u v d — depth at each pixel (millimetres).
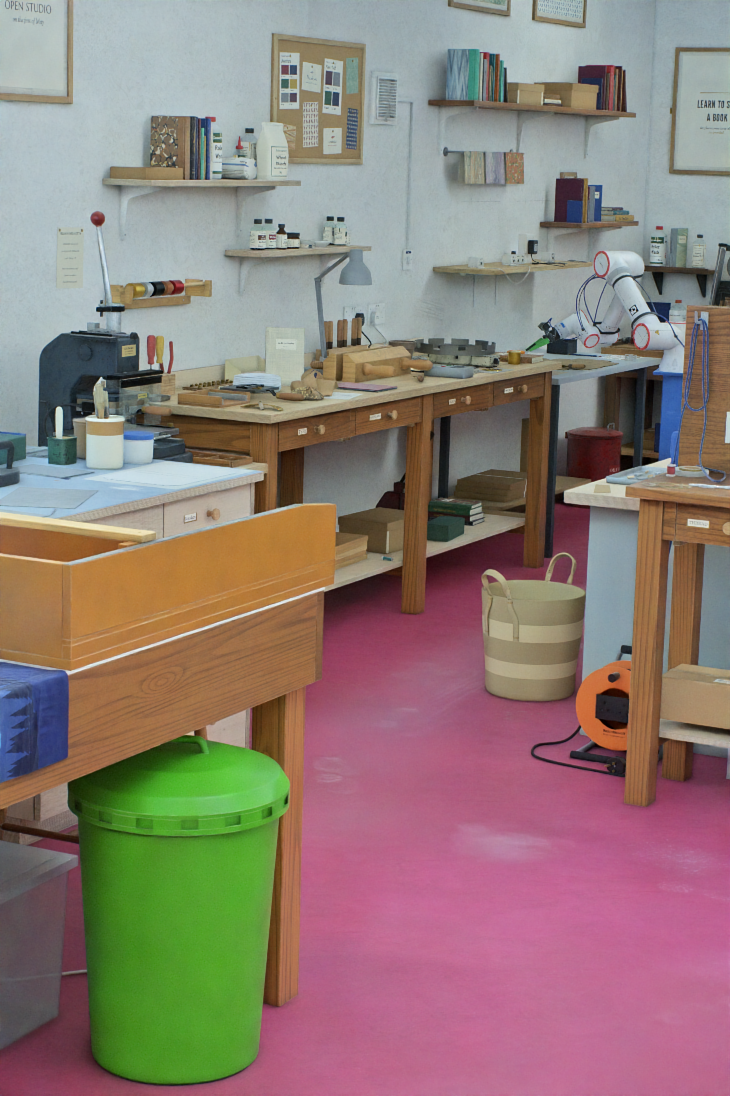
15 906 5023
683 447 6122
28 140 6944
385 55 8989
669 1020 4469
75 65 7120
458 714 6851
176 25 7613
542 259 10338
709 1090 4139
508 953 4817
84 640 3661
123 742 3797
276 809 4061
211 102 7865
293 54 8312
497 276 10187
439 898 5159
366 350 8367
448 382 8260
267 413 7137
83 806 4021
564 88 10225
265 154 7956
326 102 8574
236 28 7959
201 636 3989
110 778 4027
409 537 8266
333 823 5708
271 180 7910
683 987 4649
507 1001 4544
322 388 7687
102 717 3731
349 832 5637
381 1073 4172
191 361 7936
